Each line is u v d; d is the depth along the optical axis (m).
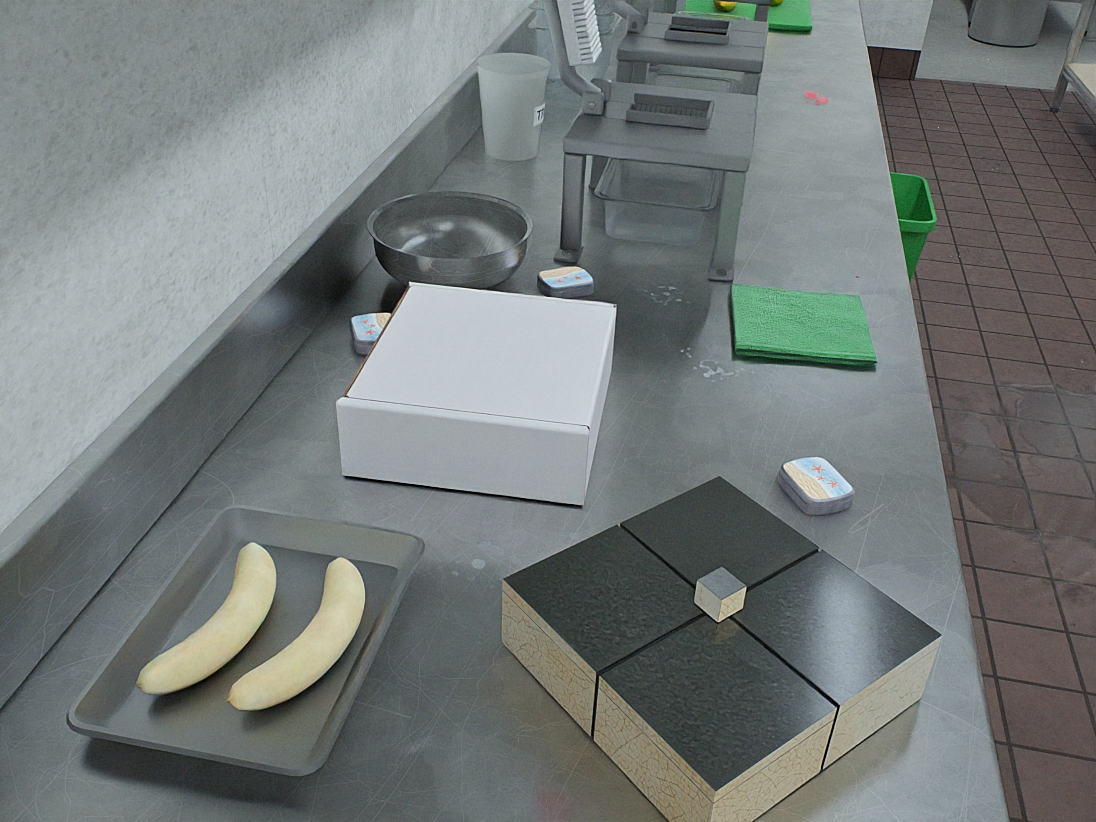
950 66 5.616
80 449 0.810
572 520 0.919
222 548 0.859
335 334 1.172
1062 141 4.650
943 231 3.763
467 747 0.713
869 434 1.051
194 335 0.959
